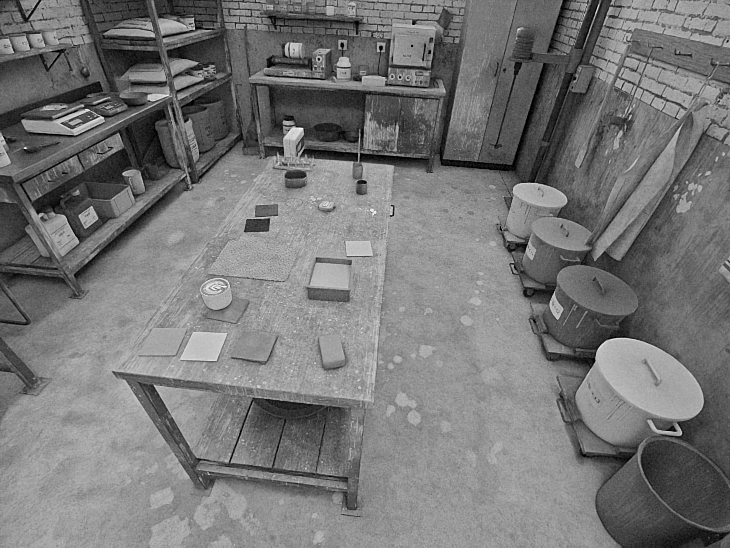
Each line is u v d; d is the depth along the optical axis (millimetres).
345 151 4039
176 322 1078
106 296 2328
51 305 2243
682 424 1636
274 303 1160
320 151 4416
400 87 3591
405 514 1452
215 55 4077
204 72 3817
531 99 3678
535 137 3720
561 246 2212
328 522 1418
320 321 1109
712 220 1585
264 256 1344
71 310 2219
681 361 1679
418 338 2179
